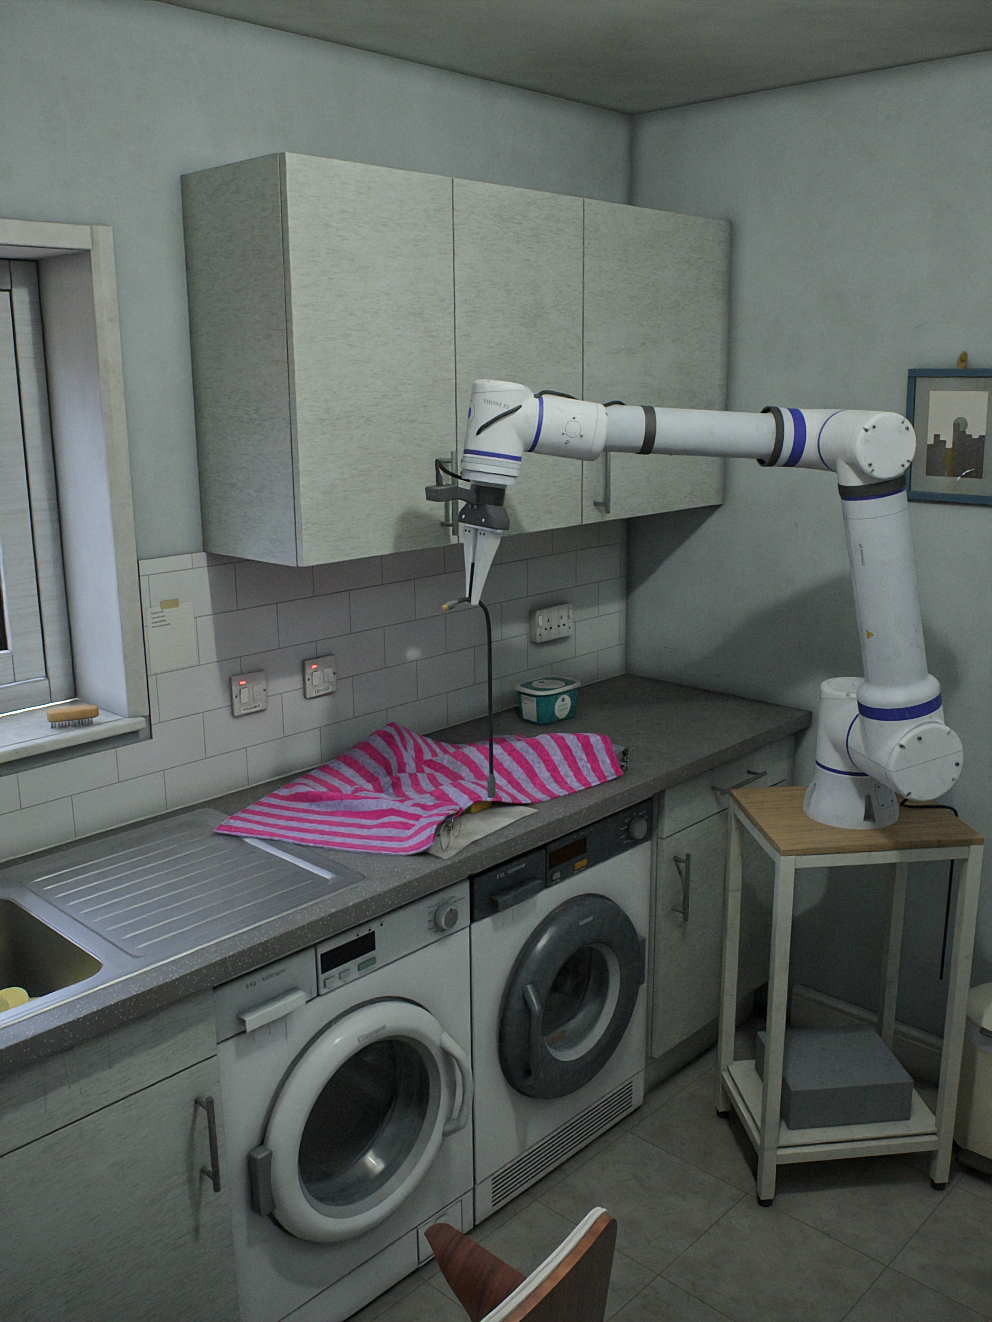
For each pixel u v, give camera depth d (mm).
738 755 2807
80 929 1868
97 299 2104
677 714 3032
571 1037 2629
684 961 2852
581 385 2624
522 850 2266
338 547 2191
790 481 2975
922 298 2659
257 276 2083
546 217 2459
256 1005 1926
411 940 2174
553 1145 2623
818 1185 2596
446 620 2884
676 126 3019
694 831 2791
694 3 2154
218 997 1868
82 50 2020
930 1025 2966
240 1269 1995
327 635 2619
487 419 1936
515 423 1941
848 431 2084
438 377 2308
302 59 2347
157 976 1725
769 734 2901
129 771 2306
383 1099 2369
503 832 2262
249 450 2191
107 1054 1702
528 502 2556
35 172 1997
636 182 3134
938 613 2766
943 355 2649
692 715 3022
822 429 2176
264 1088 1973
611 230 2617
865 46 2439
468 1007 2330
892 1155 2692
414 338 2247
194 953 1794
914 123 2599
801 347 2889
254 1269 2019
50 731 2202
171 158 2176
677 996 2854
